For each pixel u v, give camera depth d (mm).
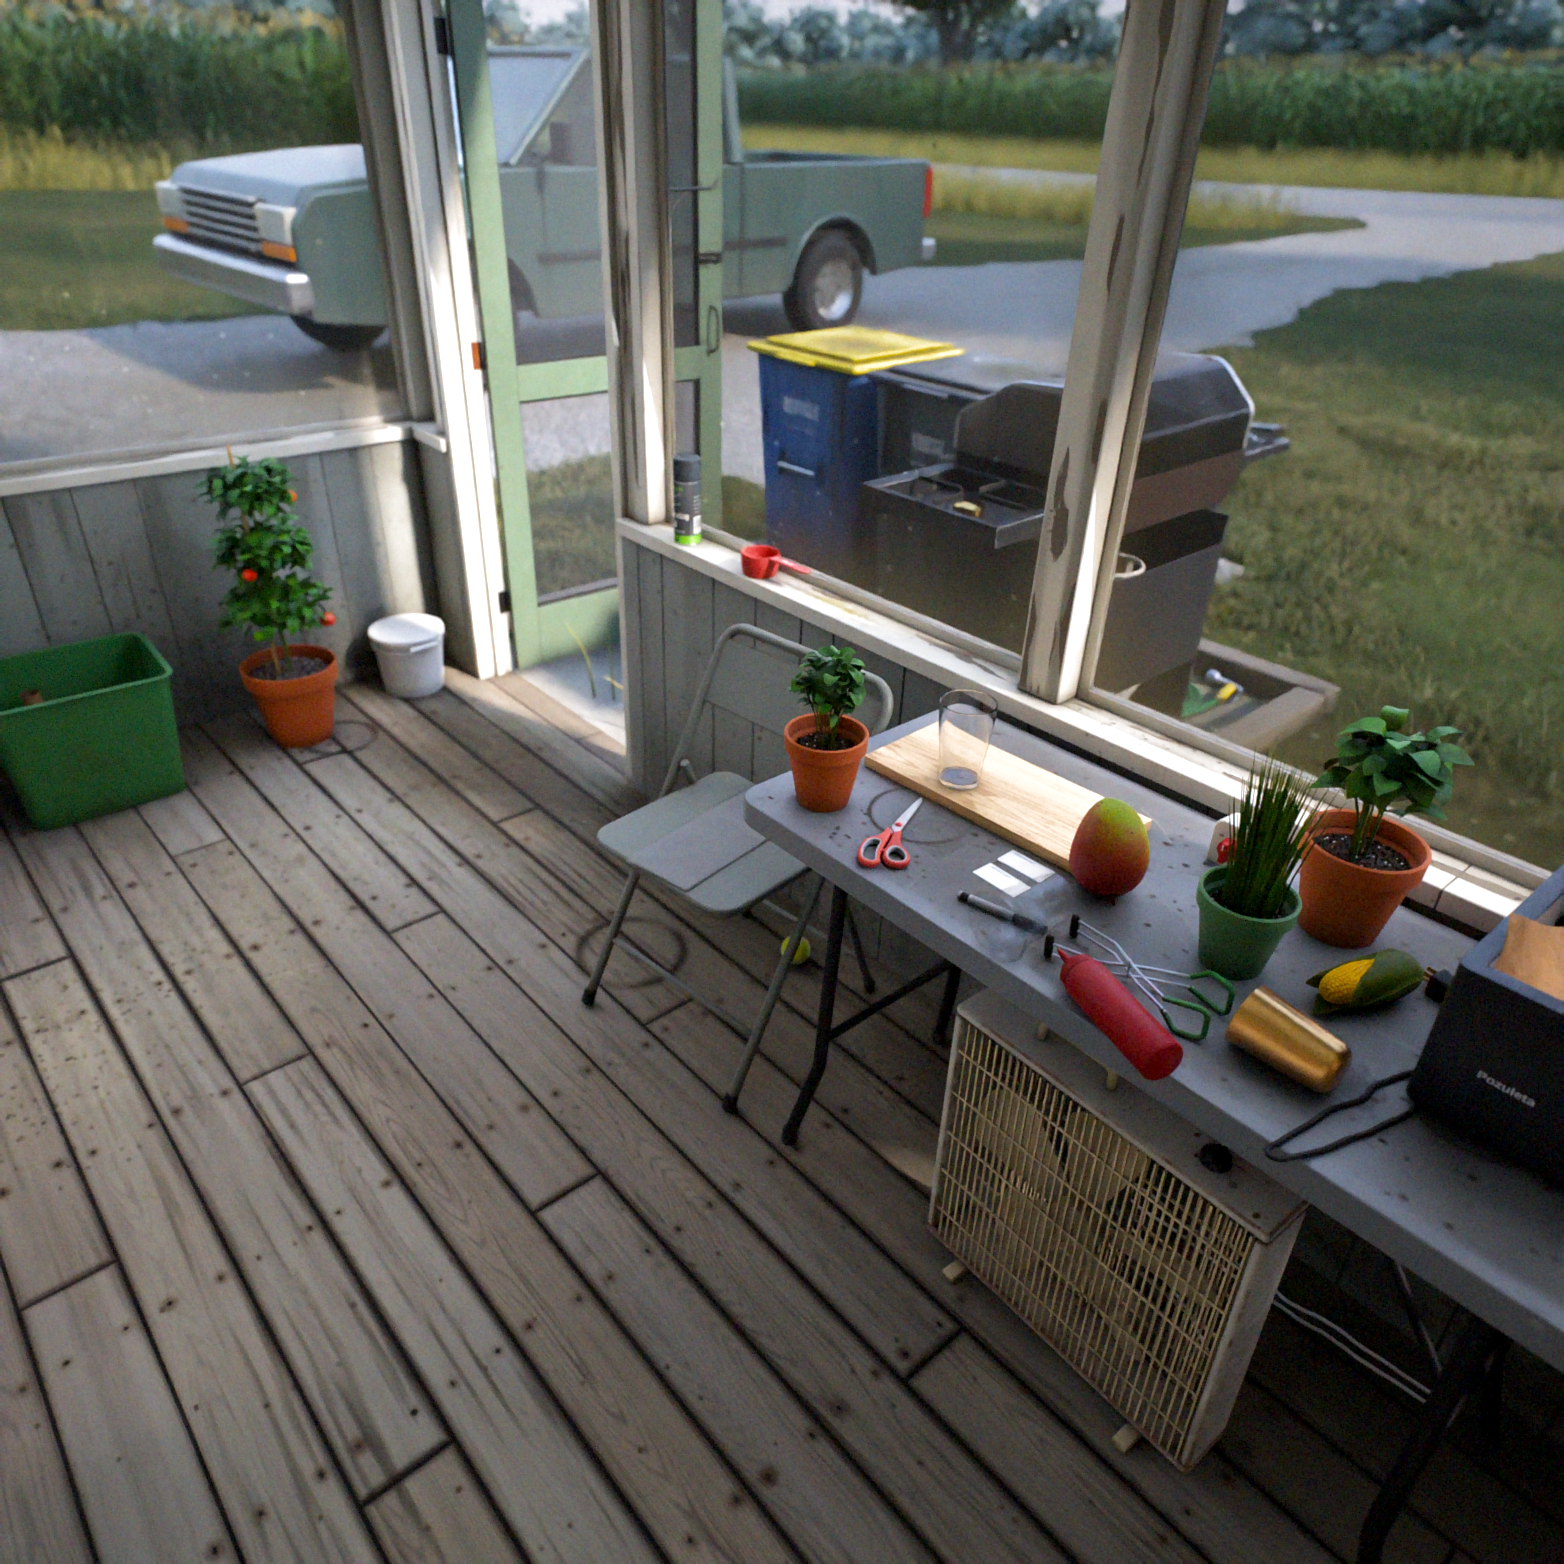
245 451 3269
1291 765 1768
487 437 3486
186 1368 1759
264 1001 2451
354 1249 1936
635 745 3149
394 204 3300
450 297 3246
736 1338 1813
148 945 2603
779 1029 2411
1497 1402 1647
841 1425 1701
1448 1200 1168
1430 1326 1811
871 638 2255
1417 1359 1821
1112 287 1678
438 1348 1789
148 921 2677
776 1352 1794
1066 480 1840
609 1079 2277
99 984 2487
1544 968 1262
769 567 2485
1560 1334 1053
